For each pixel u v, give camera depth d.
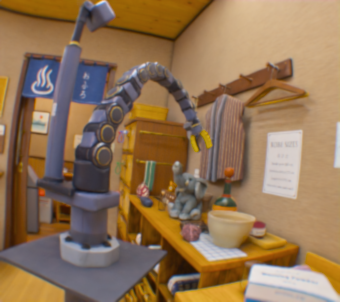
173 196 1.326
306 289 0.324
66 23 2.049
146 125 1.675
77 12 1.916
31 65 1.893
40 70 1.918
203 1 1.695
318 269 0.618
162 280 0.910
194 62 1.874
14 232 1.947
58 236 0.639
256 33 1.123
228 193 0.999
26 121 2.034
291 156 0.853
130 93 0.640
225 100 1.227
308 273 0.379
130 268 0.527
